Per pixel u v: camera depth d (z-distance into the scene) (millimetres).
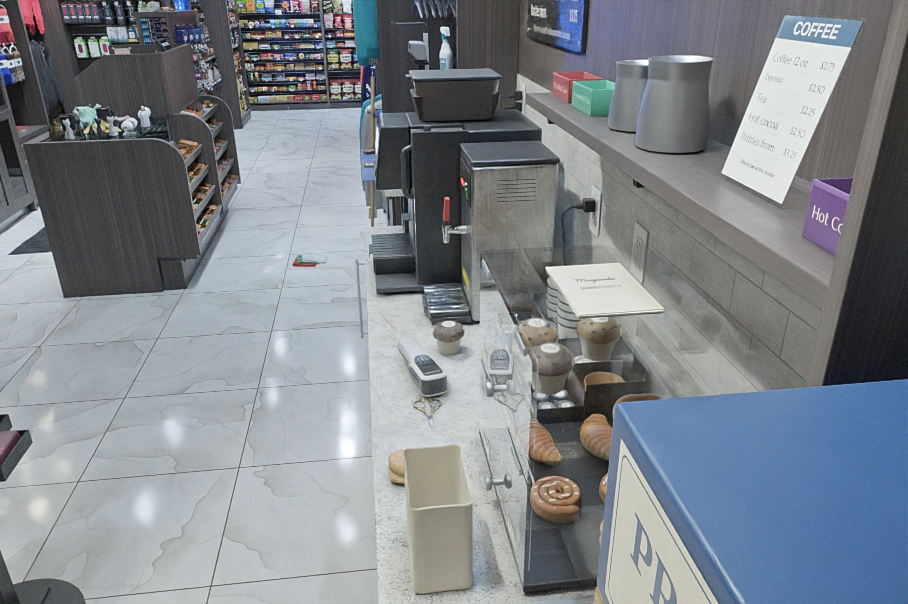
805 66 796
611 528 471
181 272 4435
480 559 1157
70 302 4317
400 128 2032
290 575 2304
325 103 10828
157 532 2492
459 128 2028
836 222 659
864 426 422
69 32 6821
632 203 1515
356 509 2590
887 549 331
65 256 4270
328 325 3987
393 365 1747
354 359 3624
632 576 435
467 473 1360
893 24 459
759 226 750
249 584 2272
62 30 6688
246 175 7144
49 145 3997
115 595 2237
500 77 2025
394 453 1343
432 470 1177
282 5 10303
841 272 525
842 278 525
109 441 2994
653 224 1410
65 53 6773
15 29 6062
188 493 2682
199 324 4017
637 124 1101
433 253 2093
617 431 447
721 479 379
